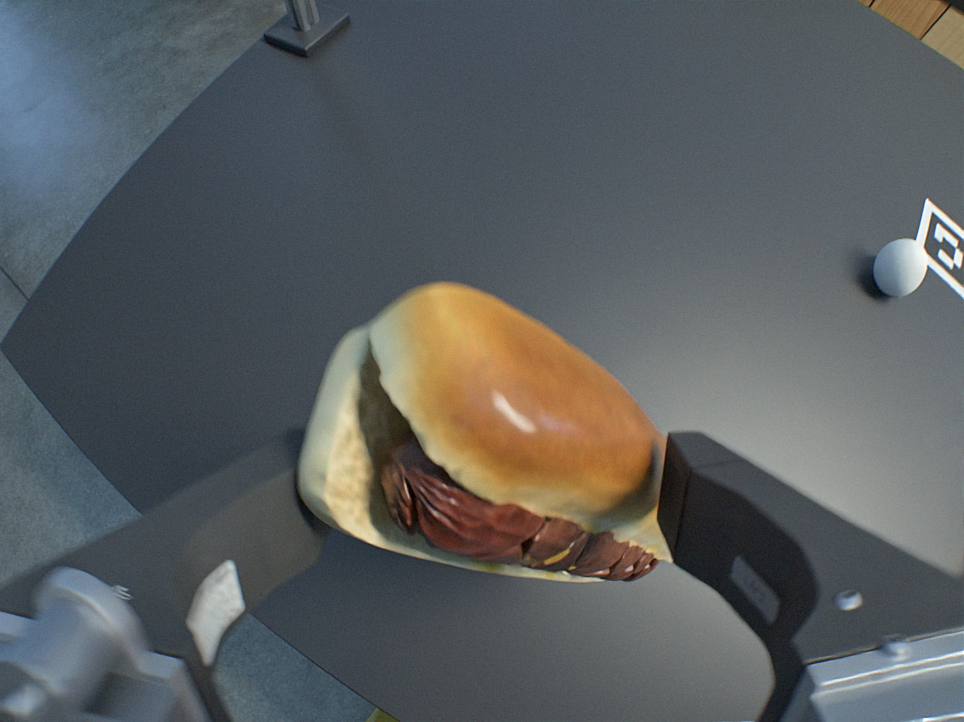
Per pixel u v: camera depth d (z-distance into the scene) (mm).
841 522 92
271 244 404
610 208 416
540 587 343
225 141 431
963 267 415
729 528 110
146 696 59
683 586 343
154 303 391
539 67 454
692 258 406
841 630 66
